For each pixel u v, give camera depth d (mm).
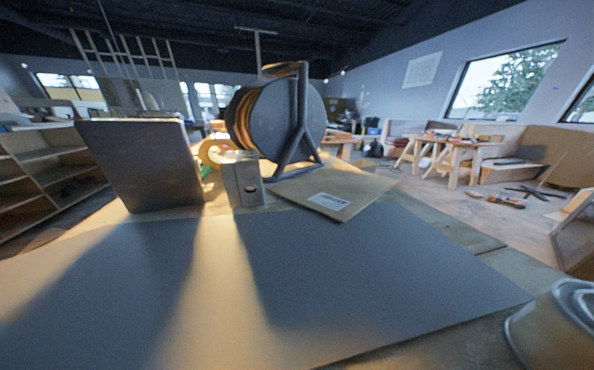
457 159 2309
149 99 4043
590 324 108
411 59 4705
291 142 460
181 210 325
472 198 2155
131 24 4921
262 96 374
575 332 108
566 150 2581
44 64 6658
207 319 155
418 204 369
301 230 275
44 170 1718
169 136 274
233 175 290
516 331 142
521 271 214
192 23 5723
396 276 201
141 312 159
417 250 240
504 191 2386
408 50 4754
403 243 253
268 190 416
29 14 4363
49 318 153
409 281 195
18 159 1362
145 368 125
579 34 2367
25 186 1368
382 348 140
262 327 150
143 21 5782
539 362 124
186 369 125
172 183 308
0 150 1229
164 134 270
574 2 2372
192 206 340
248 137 428
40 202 1448
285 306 167
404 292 183
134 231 264
